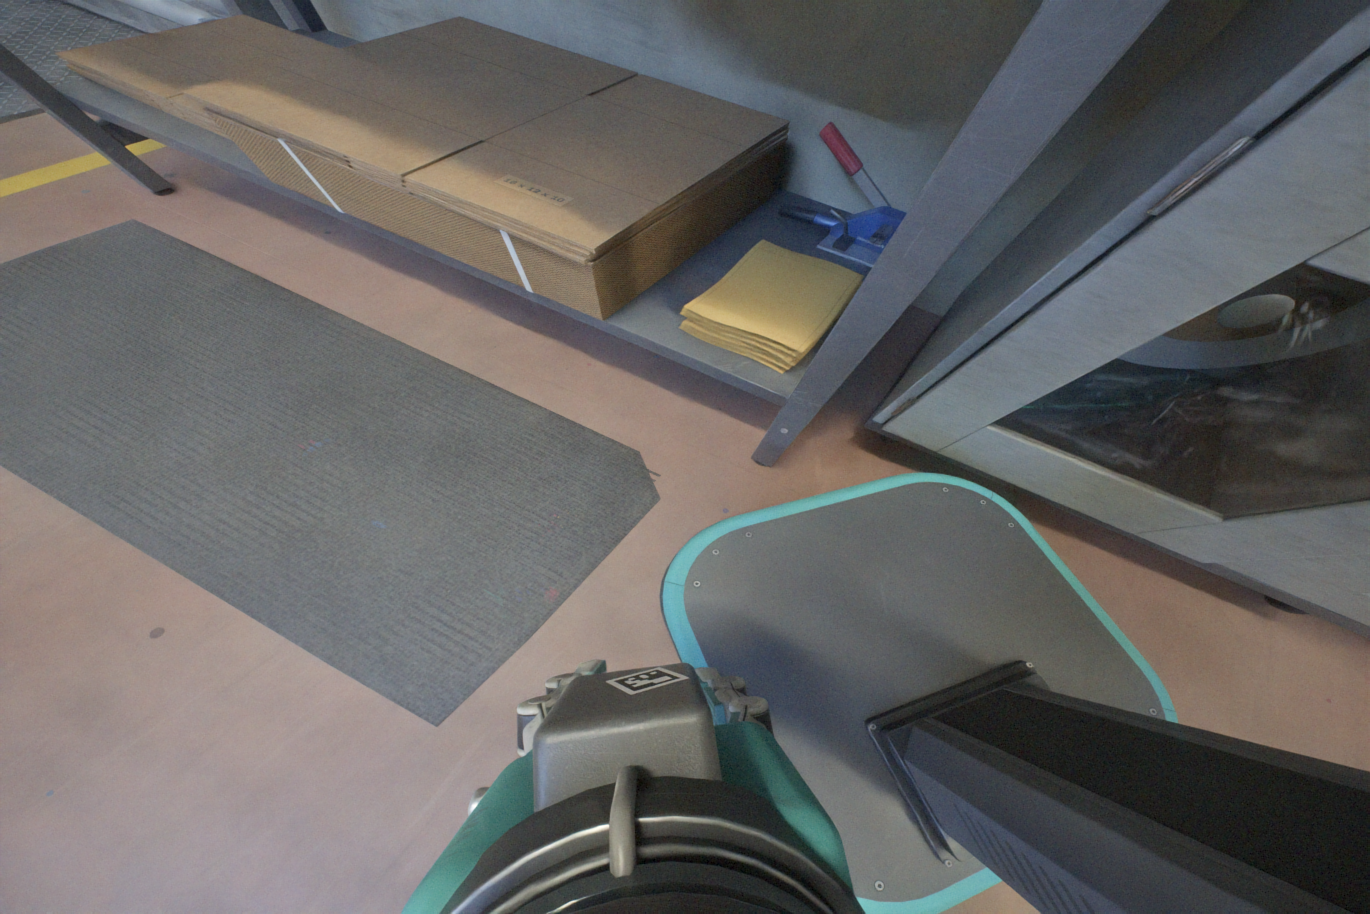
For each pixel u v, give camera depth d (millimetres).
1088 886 182
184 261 846
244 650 547
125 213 903
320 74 614
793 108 737
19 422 660
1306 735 609
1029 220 726
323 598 579
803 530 421
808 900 53
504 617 587
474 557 622
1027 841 212
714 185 609
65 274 805
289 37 854
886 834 313
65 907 430
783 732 338
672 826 56
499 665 563
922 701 352
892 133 704
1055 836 203
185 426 680
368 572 600
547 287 597
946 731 308
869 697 355
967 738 289
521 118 604
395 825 480
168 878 445
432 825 483
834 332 377
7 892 431
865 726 344
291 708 523
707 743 69
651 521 677
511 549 632
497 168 542
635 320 619
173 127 743
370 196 594
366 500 648
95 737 494
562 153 571
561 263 530
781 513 429
